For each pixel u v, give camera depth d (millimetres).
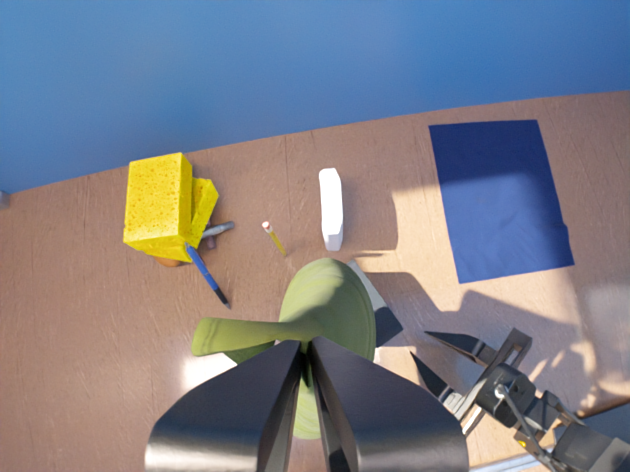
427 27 482
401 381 89
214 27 432
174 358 609
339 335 179
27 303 645
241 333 136
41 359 618
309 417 267
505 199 641
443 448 65
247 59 495
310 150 683
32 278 656
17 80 432
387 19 461
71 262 659
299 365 127
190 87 527
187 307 628
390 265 627
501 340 587
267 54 492
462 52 539
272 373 97
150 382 601
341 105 633
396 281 620
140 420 587
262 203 664
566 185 642
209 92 546
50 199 692
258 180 675
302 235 647
